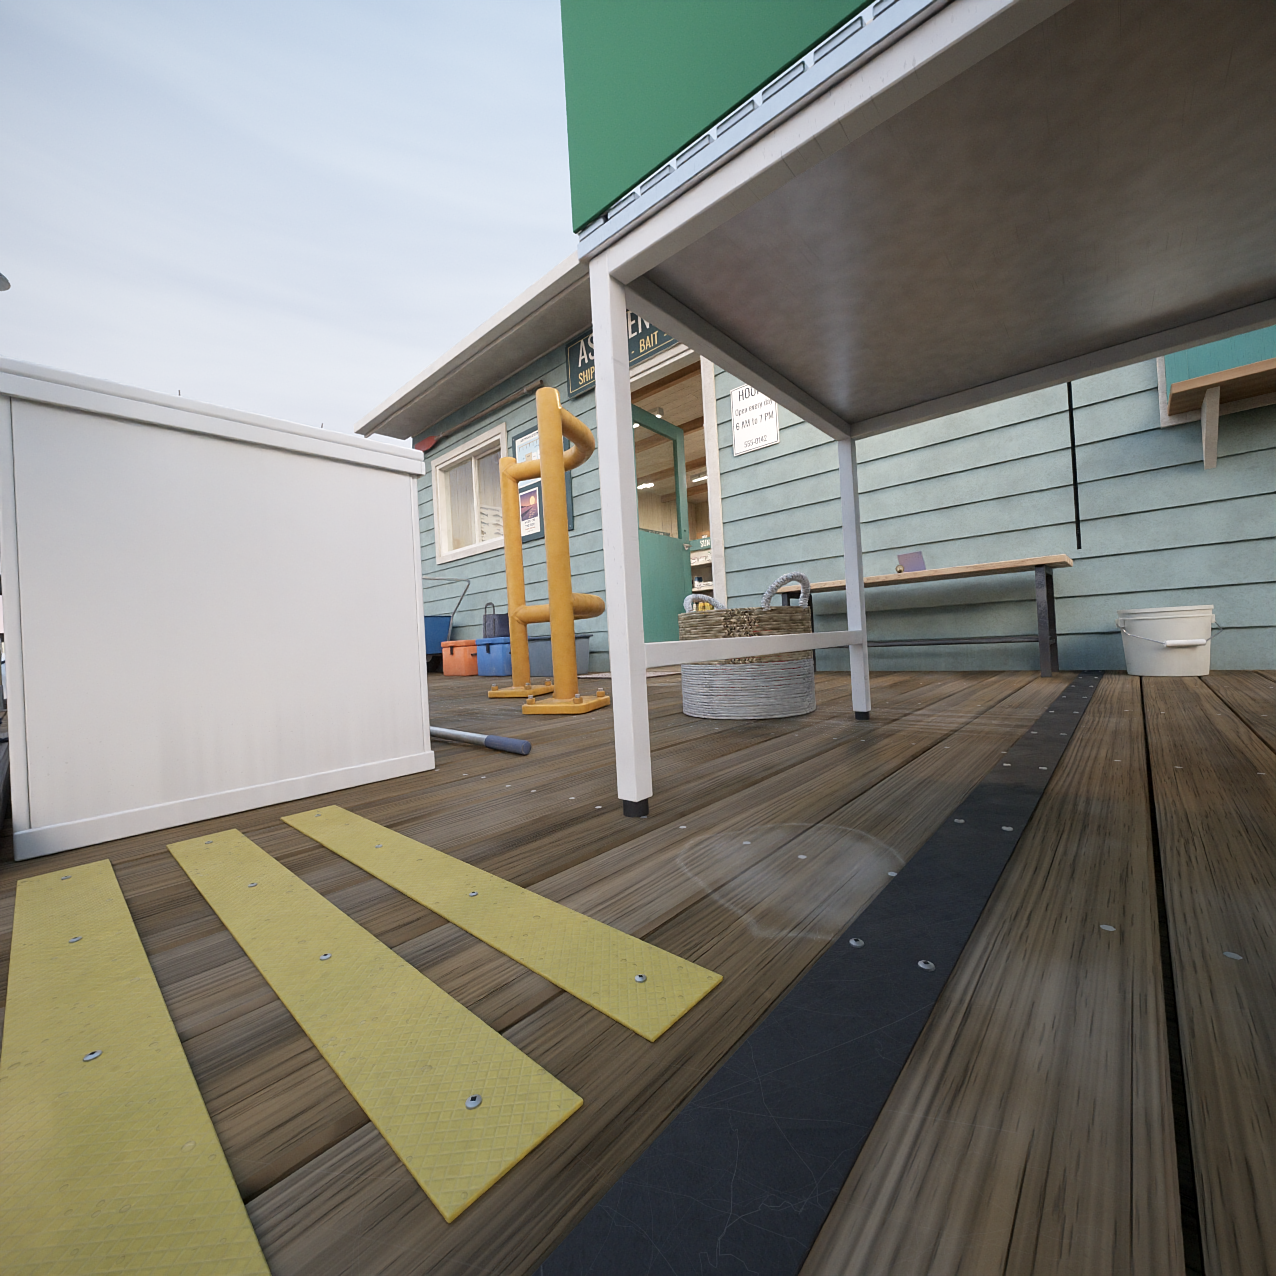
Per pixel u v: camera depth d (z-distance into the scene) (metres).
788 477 3.081
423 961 0.391
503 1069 0.283
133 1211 0.219
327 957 0.395
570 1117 0.255
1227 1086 0.253
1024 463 2.357
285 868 0.571
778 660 1.415
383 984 0.361
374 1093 0.272
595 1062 0.288
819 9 0.485
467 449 5.281
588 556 4.218
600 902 0.465
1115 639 2.176
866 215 0.652
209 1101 0.276
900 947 0.371
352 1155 0.242
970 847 0.529
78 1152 0.247
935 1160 0.226
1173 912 0.403
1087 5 0.441
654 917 0.435
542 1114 0.254
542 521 4.542
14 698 0.649
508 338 4.256
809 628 1.498
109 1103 0.274
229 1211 0.217
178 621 0.763
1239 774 0.726
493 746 1.167
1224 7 0.447
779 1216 0.204
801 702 1.443
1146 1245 0.191
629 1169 0.225
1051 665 2.240
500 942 0.405
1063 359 1.043
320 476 0.906
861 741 1.068
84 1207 0.222
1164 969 0.397
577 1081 0.276
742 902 0.451
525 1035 0.311
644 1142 0.241
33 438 0.670
